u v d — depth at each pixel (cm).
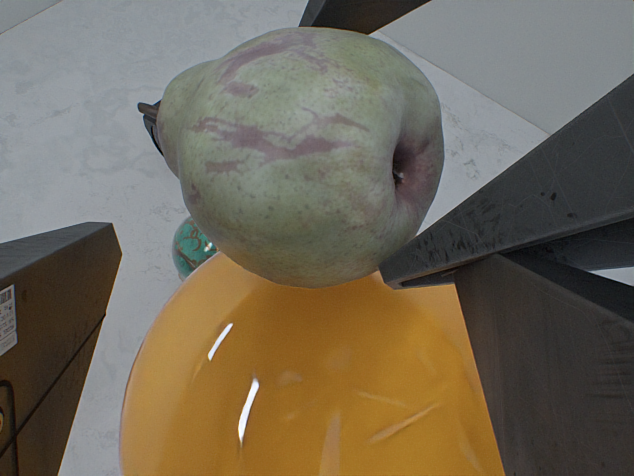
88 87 55.9
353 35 12.8
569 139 8.3
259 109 10.9
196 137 11.7
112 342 43.1
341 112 10.7
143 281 46.2
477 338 10.5
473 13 59.3
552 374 7.7
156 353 18.2
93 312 9.7
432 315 19.6
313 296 19.2
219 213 11.4
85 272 9.2
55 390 8.1
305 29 13.2
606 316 6.6
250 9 66.6
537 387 8.1
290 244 11.5
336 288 19.5
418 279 13.1
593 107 8.0
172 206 50.5
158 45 60.7
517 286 8.9
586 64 55.8
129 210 49.4
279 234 11.3
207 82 12.3
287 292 19.2
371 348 18.5
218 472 16.0
